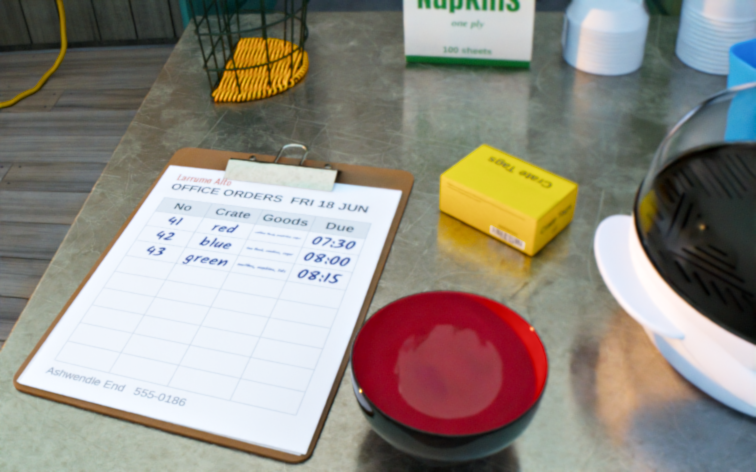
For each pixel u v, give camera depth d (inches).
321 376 21.72
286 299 24.20
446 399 19.73
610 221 20.06
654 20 32.15
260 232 26.76
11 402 23.70
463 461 17.31
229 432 21.02
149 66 112.15
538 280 22.68
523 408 17.83
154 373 23.13
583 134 27.26
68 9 117.08
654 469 17.34
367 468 19.45
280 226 26.77
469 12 30.73
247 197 28.32
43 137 103.42
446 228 25.21
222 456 20.71
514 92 30.09
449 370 20.03
